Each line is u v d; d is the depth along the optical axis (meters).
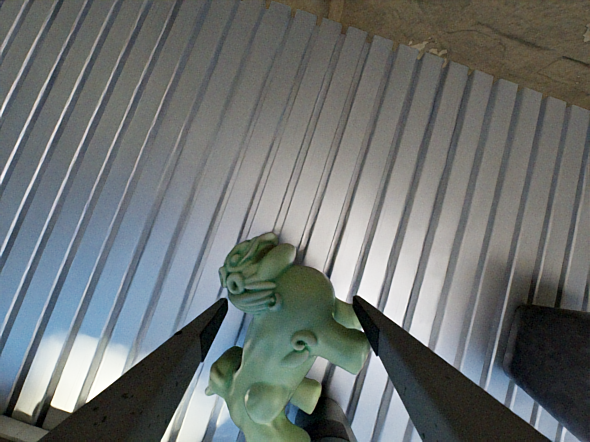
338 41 0.263
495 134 0.248
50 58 0.234
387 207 0.235
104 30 0.242
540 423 0.221
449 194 0.239
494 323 0.235
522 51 0.374
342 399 0.216
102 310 0.214
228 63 0.242
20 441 0.187
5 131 0.225
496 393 0.222
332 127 0.240
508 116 0.250
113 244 0.220
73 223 0.220
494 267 0.234
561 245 0.239
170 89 0.240
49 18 0.240
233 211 0.228
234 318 0.218
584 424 0.150
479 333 0.227
